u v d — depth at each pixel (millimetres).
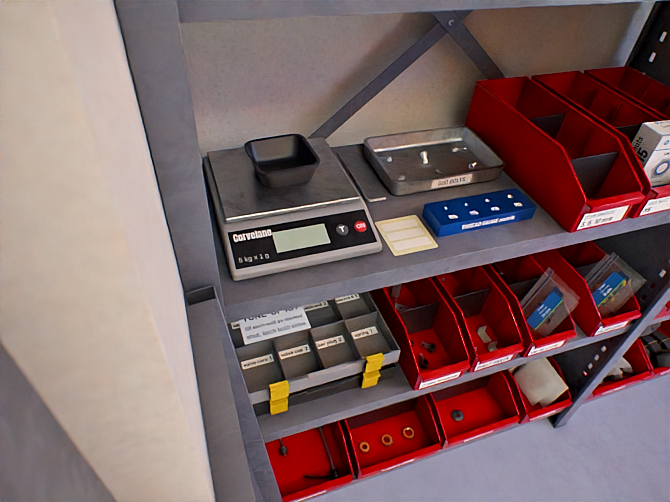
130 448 242
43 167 131
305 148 669
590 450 1301
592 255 1071
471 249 647
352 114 796
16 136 123
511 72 892
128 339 188
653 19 880
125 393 210
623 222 725
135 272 166
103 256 157
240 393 613
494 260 675
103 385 201
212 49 683
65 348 179
